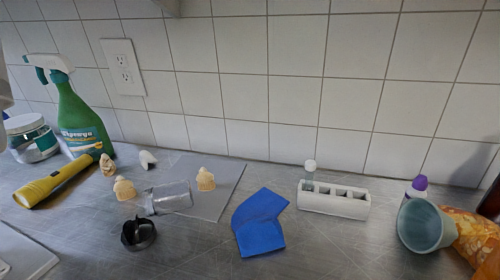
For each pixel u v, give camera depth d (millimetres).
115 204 508
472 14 365
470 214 416
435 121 456
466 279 350
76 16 552
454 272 360
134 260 398
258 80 510
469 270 361
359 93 468
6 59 683
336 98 485
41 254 399
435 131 465
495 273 254
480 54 387
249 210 475
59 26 579
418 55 410
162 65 555
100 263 396
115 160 646
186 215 470
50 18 574
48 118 763
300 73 479
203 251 406
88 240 435
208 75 536
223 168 590
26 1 569
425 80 426
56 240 438
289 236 424
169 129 648
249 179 557
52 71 540
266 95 522
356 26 414
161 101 608
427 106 446
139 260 397
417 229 414
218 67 520
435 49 400
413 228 416
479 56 388
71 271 386
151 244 422
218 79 534
